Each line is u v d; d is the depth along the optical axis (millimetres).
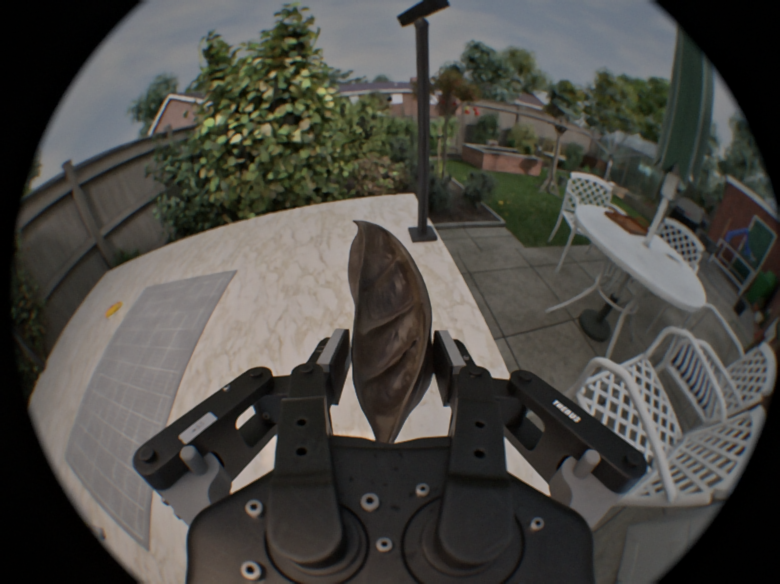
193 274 472
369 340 130
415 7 177
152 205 1644
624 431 670
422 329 131
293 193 1253
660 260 636
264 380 65
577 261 1777
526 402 62
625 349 1035
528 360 1102
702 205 3247
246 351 301
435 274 421
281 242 546
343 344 102
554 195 3295
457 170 4131
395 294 155
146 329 319
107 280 537
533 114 4876
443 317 344
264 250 523
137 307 376
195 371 265
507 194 3084
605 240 732
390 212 637
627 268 611
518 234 2123
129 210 1240
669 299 472
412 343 128
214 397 52
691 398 355
